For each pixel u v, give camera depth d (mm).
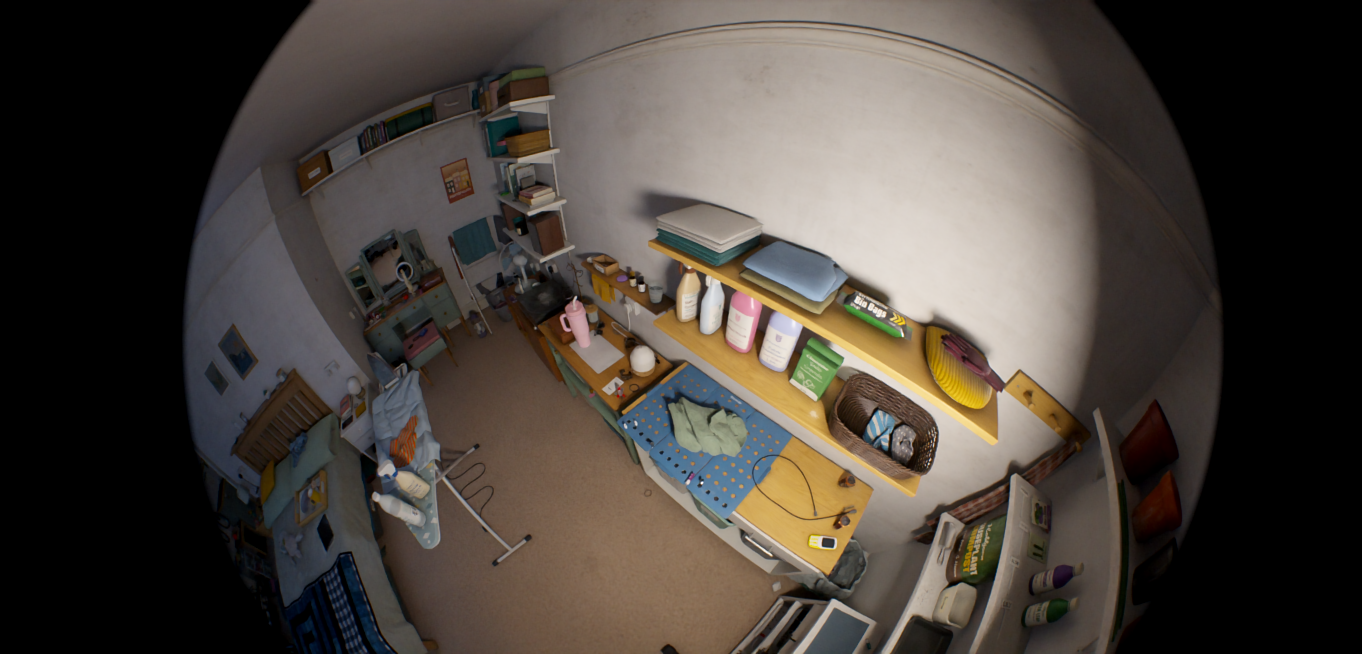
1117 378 194
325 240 1000
